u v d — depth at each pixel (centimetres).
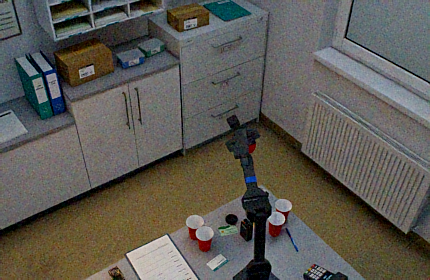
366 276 278.5
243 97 365.5
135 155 327.8
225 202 325.3
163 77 302.5
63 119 278.2
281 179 343.4
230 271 196.7
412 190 270.2
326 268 198.0
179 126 338.5
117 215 315.1
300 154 365.1
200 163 356.2
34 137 266.7
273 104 372.3
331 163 323.9
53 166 288.6
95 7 263.6
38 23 277.2
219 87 342.0
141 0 296.9
